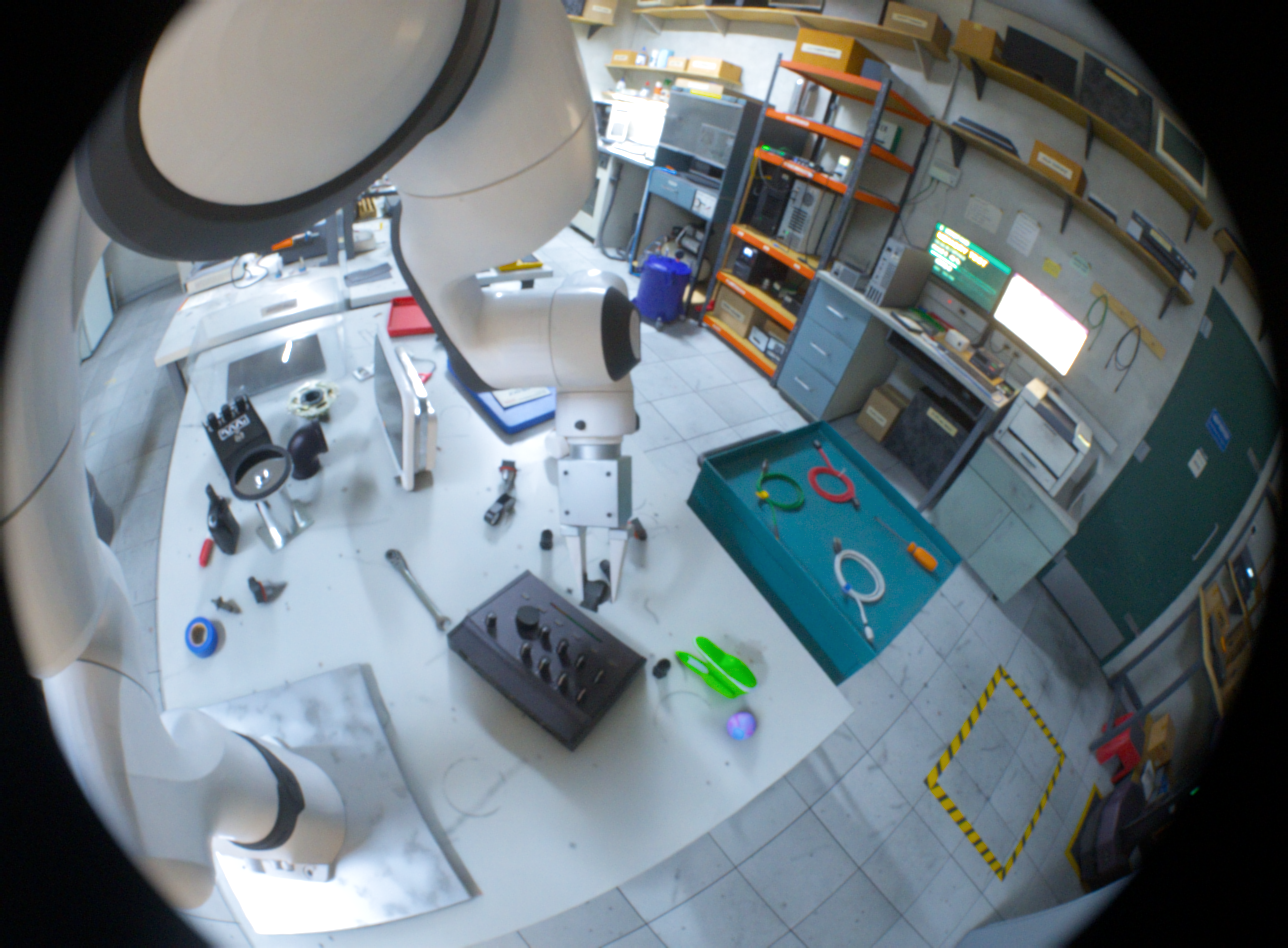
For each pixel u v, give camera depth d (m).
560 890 0.352
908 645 1.601
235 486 0.479
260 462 0.532
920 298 2.341
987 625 1.730
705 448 2.204
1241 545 0.648
